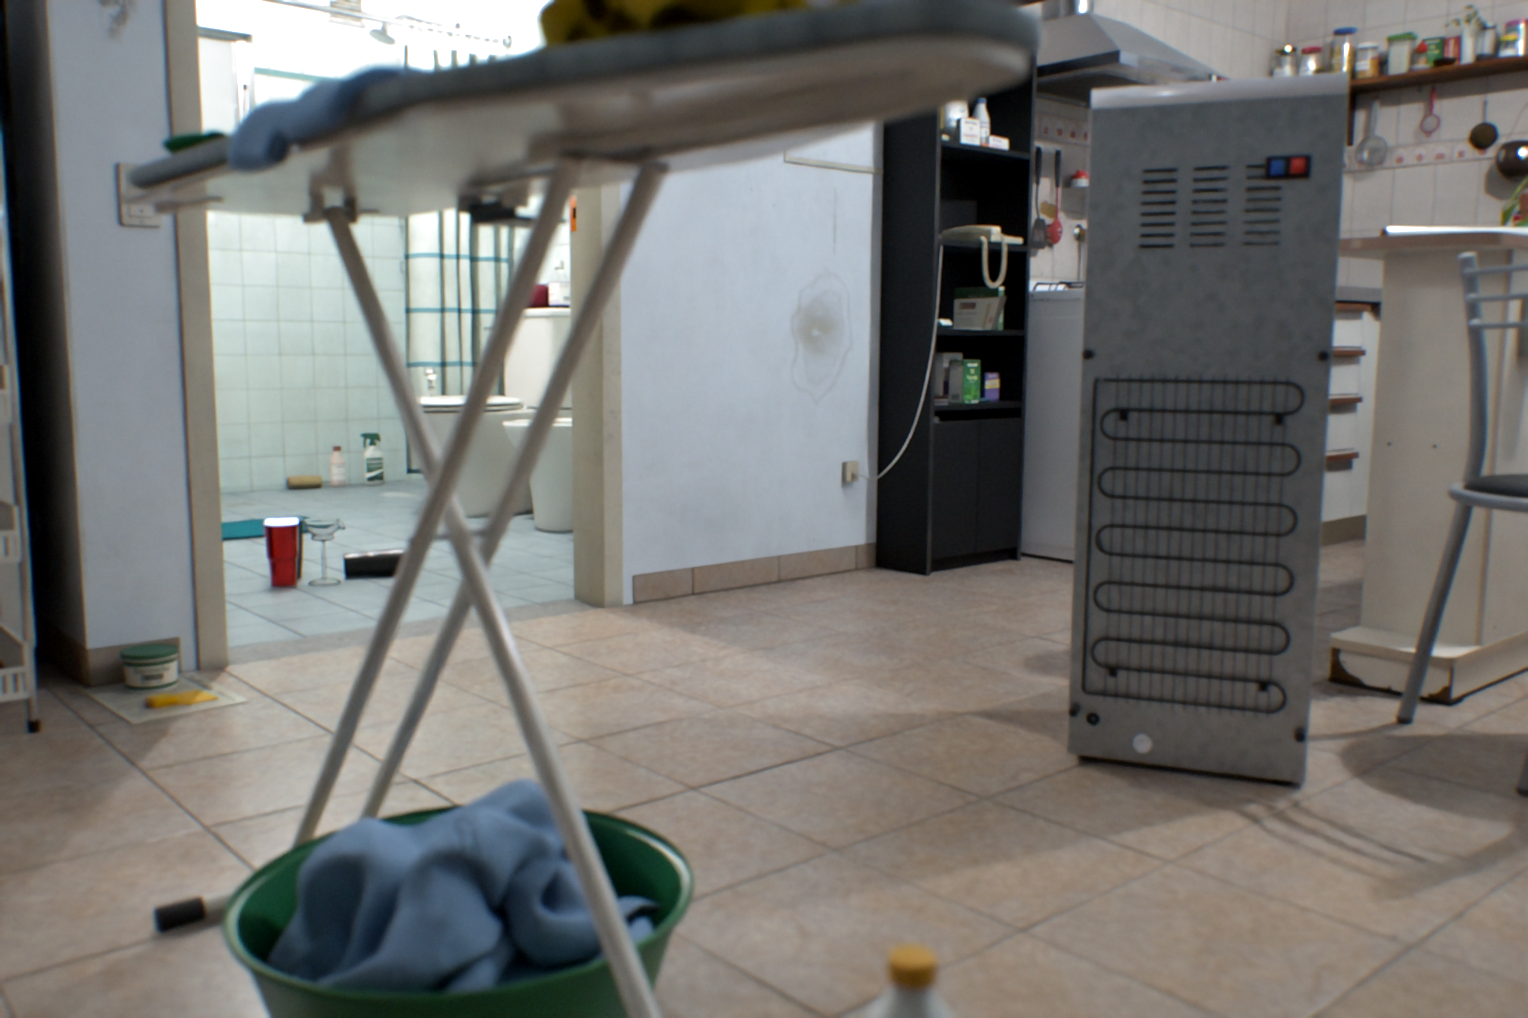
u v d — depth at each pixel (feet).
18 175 8.607
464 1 18.585
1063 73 12.588
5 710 7.684
